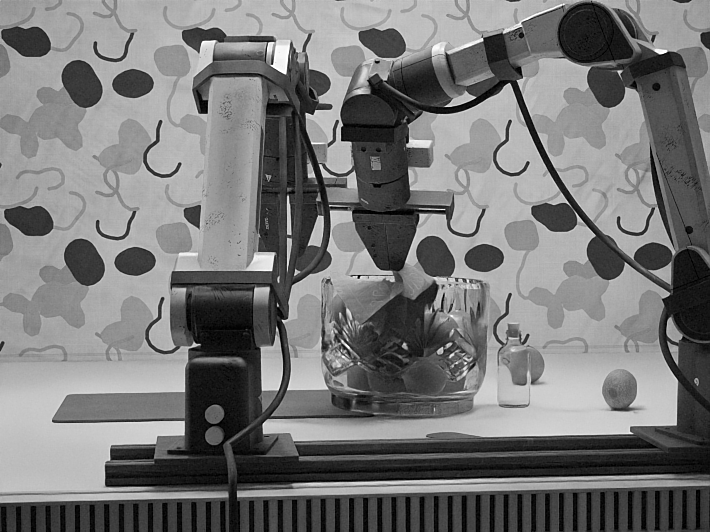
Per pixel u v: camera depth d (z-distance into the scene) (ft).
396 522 4.550
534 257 8.169
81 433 5.605
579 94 8.151
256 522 4.505
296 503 4.524
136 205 7.955
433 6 8.054
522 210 8.151
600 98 8.163
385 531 4.543
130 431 5.646
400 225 5.672
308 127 8.021
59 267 7.932
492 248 8.145
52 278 7.932
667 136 4.888
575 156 8.165
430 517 4.554
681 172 4.874
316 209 6.216
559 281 8.188
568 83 8.142
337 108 8.031
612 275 8.215
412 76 5.252
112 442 5.402
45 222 7.915
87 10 7.884
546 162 5.432
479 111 8.104
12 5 7.847
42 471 4.854
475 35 8.083
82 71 7.896
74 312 7.951
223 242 4.803
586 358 7.969
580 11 4.924
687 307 4.811
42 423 5.849
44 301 7.933
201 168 7.978
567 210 8.174
